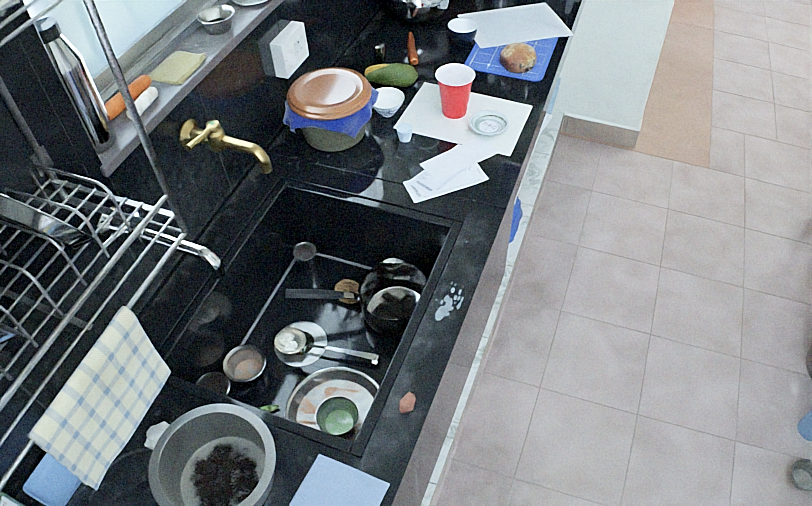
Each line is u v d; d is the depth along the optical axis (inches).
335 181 56.00
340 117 54.29
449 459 69.20
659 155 102.95
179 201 48.17
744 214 93.84
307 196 55.90
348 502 37.28
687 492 66.10
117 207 30.55
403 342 44.96
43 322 28.12
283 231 57.95
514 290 85.31
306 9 59.22
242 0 52.78
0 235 32.44
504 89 64.65
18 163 32.48
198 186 50.14
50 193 35.32
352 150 58.72
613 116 101.38
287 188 56.05
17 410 36.33
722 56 123.17
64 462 27.67
